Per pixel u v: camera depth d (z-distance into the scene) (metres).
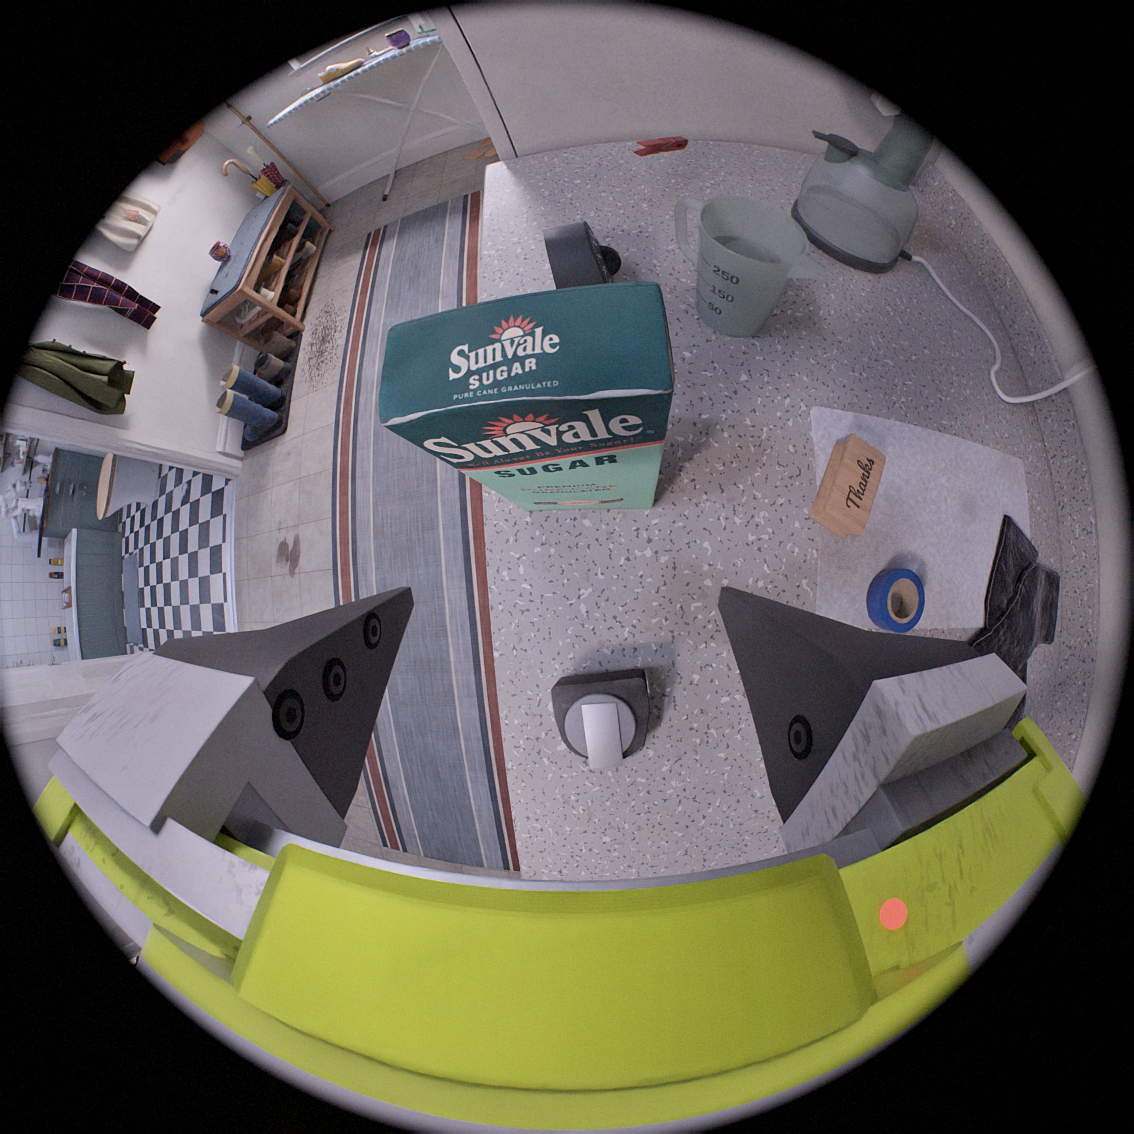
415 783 1.289
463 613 1.249
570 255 0.204
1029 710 0.177
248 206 1.074
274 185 1.128
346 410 1.367
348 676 0.070
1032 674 0.179
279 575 1.433
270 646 0.056
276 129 0.734
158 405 0.983
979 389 0.197
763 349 0.246
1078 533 0.137
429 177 1.357
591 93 0.195
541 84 0.181
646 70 0.153
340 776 0.062
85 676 0.839
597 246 0.211
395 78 0.704
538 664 0.279
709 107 0.193
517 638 0.282
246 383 1.205
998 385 0.188
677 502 0.261
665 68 0.146
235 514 1.515
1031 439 0.178
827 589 0.234
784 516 0.245
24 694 0.401
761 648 0.077
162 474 1.747
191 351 1.094
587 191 0.274
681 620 0.259
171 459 1.111
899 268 0.210
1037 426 0.173
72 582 1.395
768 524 0.248
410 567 1.290
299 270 1.416
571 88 0.187
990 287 0.165
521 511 0.282
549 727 0.277
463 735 1.248
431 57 0.614
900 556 0.221
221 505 1.543
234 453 1.453
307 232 1.467
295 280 1.444
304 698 0.055
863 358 0.228
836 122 0.148
